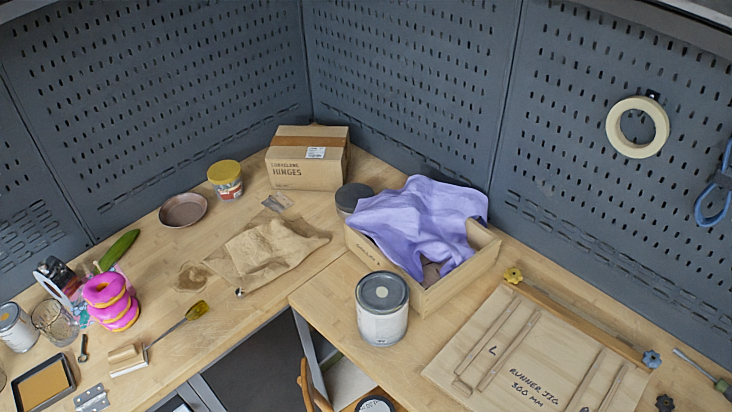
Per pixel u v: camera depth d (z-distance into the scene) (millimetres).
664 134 719
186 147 1263
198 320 1017
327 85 1428
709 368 901
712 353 902
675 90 703
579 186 961
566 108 884
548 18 804
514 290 1052
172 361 939
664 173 797
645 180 835
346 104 1411
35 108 887
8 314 899
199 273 1115
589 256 1040
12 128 866
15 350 920
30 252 1032
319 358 1524
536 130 966
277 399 1325
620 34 722
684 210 802
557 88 874
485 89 1005
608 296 1057
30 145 917
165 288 1081
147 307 1039
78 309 1026
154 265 1134
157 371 920
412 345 975
